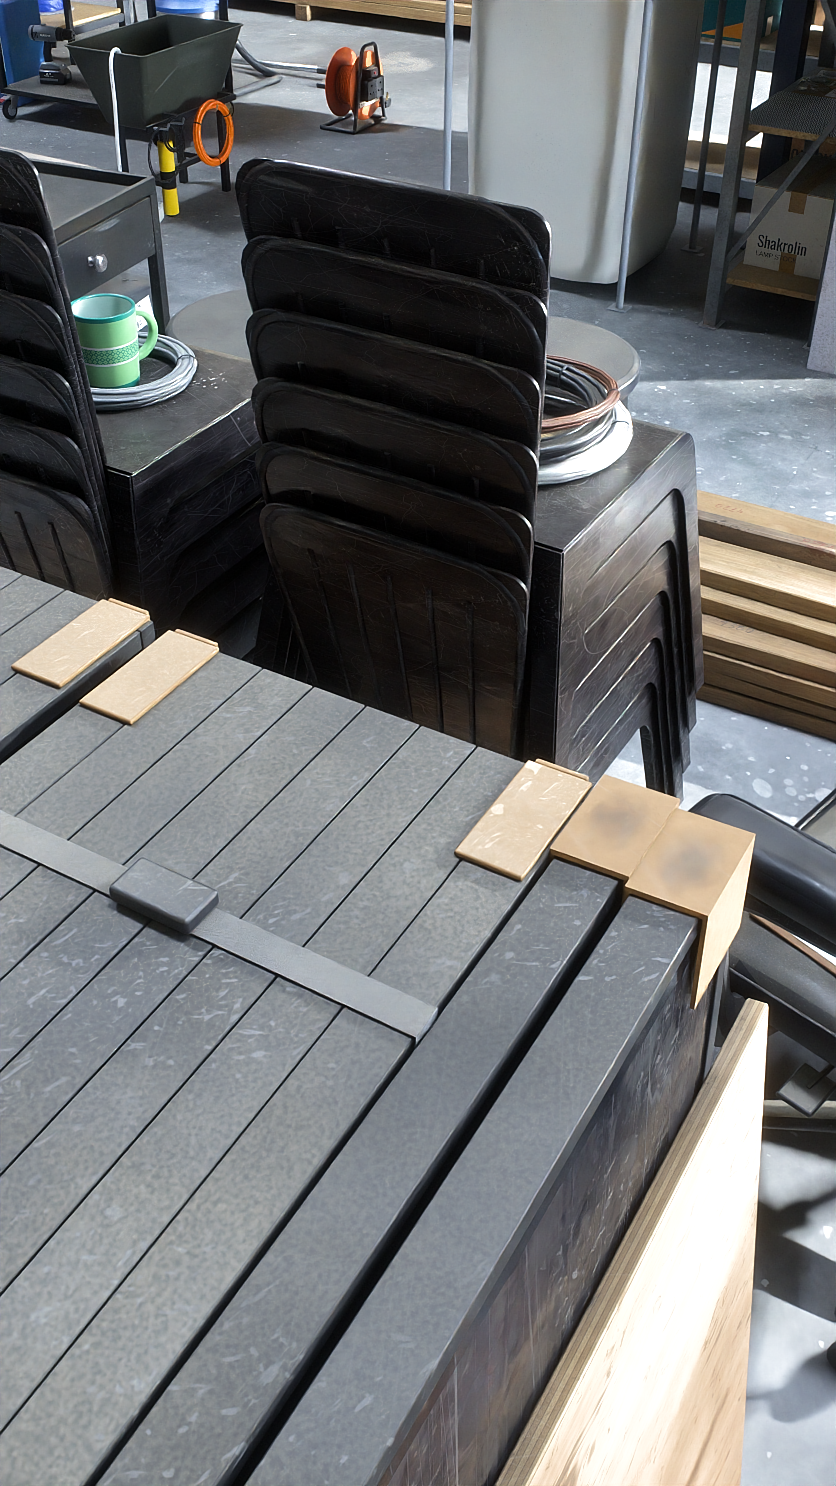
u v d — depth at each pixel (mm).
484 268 1354
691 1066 642
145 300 3921
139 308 1883
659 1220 612
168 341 1966
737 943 1600
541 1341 533
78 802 609
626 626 1845
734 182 3928
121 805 608
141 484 1729
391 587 1653
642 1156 602
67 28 6087
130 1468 390
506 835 589
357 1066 499
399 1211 454
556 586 1592
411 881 572
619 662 1880
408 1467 423
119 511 1740
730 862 577
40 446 1653
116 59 4548
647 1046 548
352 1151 472
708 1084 670
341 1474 388
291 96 6244
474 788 618
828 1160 1925
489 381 1410
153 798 611
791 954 1578
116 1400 404
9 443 1683
